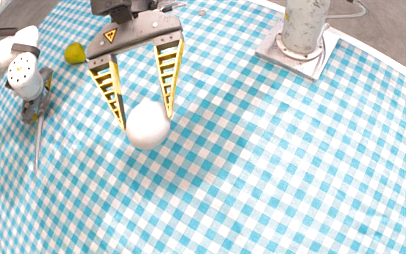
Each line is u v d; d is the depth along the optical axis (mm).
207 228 571
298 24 543
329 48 660
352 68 665
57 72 691
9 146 632
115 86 339
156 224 574
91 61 325
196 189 592
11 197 590
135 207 583
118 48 335
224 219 575
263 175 597
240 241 563
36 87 465
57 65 699
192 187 593
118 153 616
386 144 611
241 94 647
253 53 677
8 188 597
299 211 577
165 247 561
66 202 587
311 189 588
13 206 583
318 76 638
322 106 637
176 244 563
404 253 545
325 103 638
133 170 605
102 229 570
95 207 583
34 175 606
